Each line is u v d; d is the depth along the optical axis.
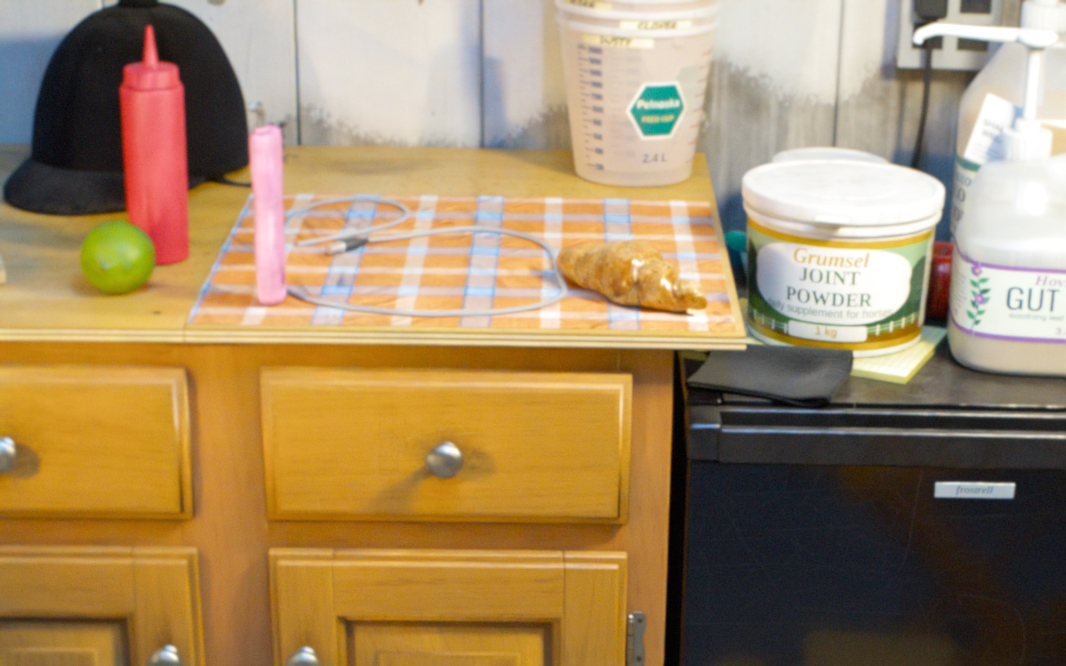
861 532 1.962
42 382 1.829
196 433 1.877
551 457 1.883
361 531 1.926
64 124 2.112
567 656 1.968
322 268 1.965
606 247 1.902
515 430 1.870
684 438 1.950
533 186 2.247
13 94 2.334
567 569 1.930
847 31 2.354
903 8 2.302
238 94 2.218
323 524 1.921
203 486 1.898
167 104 1.900
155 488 1.876
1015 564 1.984
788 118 2.394
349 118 2.367
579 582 1.936
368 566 1.919
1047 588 1.996
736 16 2.341
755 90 2.378
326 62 2.339
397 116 2.369
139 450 1.859
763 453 1.921
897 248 2.008
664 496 1.926
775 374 2.005
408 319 1.840
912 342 2.079
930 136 2.411
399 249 2.023
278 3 2.309
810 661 2.017
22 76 2.326
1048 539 1.975
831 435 1.917
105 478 1.869
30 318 1.818
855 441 1.921
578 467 1.888
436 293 1.907
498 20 2.330
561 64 2.355
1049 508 1.961
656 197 2.225
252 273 1.942
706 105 2.383
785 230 2.006
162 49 2.125
